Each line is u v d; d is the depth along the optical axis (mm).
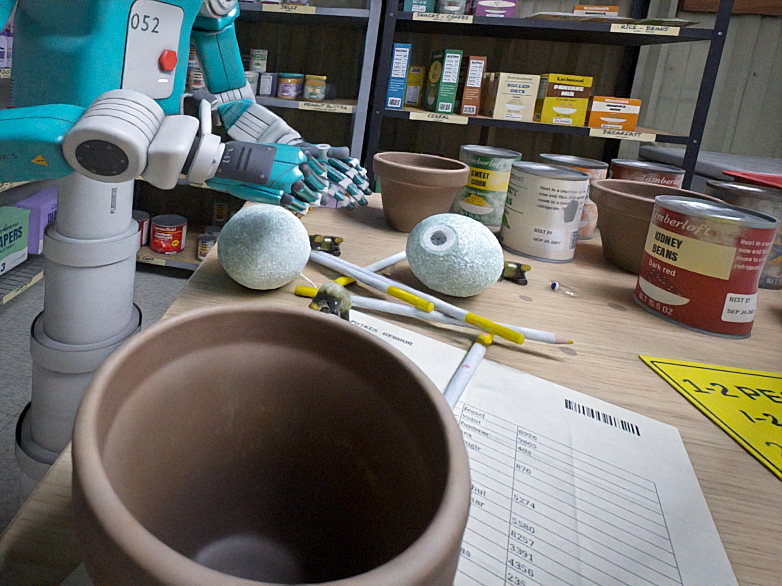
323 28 2164
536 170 524
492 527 193
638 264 480
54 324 547
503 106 1631
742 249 358
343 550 158
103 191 536
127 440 146
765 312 419
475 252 370
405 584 90
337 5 2145
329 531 165
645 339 355
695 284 373
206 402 179
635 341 351
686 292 377
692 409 279
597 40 1832
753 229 355
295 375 186
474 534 190
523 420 257
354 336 179
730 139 1906
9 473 1004
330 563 160
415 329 343
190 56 2040
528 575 175
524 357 319
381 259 469
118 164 303
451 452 123
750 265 359
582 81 1583
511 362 312
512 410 264
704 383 303
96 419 126
